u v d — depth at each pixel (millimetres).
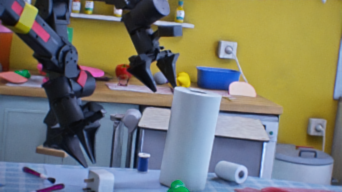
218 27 3689
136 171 1851
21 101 2962
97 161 3062
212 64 3714
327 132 3895
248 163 2525
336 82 3851
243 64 3745
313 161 3469
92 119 1577
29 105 2970
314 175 3472
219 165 1868
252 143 2515
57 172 1772
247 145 2517
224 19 3689
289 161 3468
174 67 1817
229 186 1811
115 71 3514
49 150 1932
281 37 3762
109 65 3613
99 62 3601
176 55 1814
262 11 3721
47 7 1906
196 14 3657
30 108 2973
